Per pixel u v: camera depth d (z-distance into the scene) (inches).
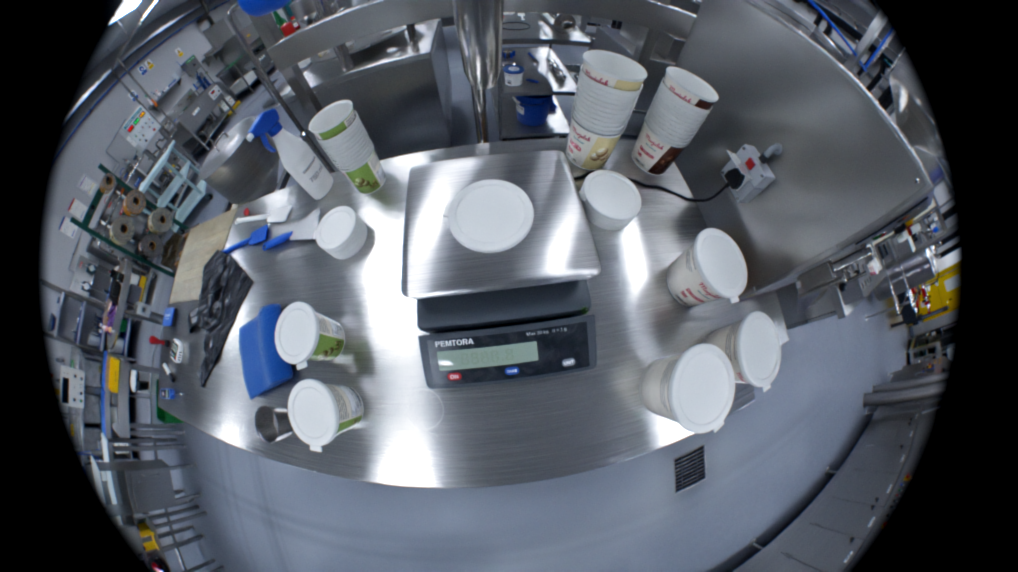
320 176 20.30
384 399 15.14
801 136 9.43
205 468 31.72
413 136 57.67
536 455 13.69
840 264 10.22
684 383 10.81
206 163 22.05
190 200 67.76
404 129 55.03
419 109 50.51
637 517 33.80
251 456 37.00
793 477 28.07
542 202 15.50
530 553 32.24
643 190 21.24
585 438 13.97
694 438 39.47
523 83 52.42
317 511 33.84
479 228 14.57
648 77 46.22
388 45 41.94
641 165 21.92
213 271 17.77
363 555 30.27
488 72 6.74
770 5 19.53
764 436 36.07
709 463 36.43
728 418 39.97
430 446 13.99
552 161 16.86
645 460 39.03
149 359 42.55
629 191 19.13
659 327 16.52
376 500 36.74
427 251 14.40
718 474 34.82
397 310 17.52
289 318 13.32
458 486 12.92
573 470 13.15
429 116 52.91
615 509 35.26
